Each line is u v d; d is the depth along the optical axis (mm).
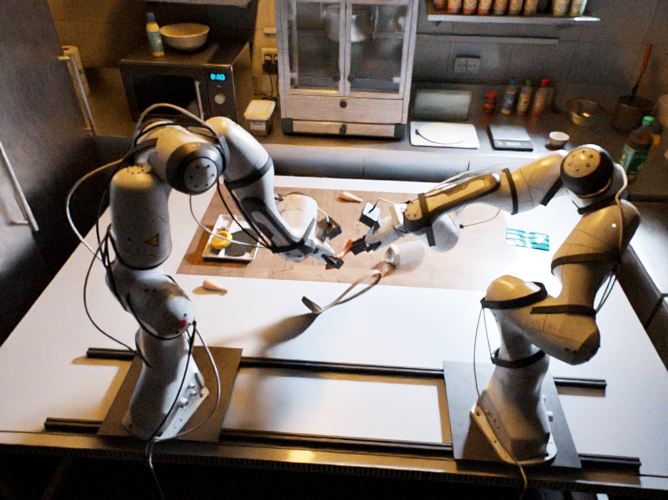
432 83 2621
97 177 2382
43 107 1969
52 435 1267
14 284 1688
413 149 2257
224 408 1299
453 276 1754
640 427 1309
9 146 1798
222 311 1605
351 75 2119
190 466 2014
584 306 1029
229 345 1496
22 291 1730
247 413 1319
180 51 2310
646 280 1718
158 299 1058
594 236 1047
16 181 1580
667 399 1377
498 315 1125
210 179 972
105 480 1966
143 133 996
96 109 2530
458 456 1208
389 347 1501
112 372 1414
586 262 1043
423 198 1293
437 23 2410
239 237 1847
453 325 1574
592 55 2500
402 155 2258
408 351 1490
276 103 2546
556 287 1720
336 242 1894
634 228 1050
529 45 2493
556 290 1708
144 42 2442
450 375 1392
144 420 1223
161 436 1227
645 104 2498
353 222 1997
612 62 2514
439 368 1418
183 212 2032
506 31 2461
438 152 2239
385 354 1480
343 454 1238
